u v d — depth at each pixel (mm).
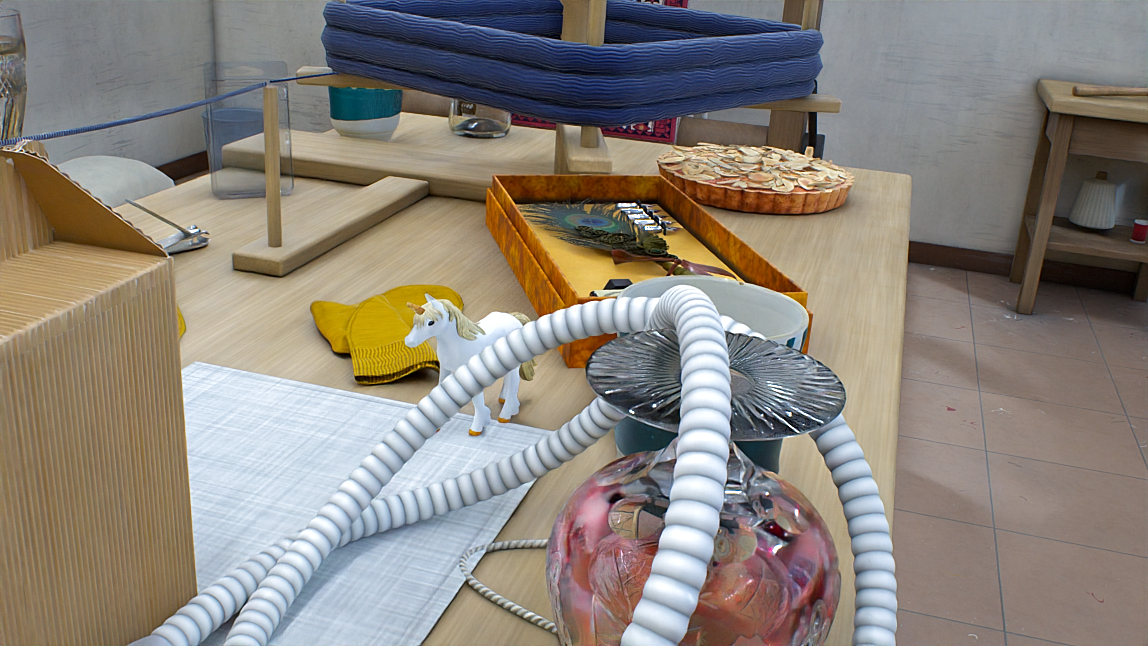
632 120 776
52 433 318
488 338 541
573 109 760
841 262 871
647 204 911
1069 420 2499
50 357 312
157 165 3851
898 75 3401
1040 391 2646
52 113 3321
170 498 384
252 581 406
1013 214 3435
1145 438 2434
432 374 624
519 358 445
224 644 372
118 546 357
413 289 726
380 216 889
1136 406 2596
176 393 377
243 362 623
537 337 441
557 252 790
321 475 506
